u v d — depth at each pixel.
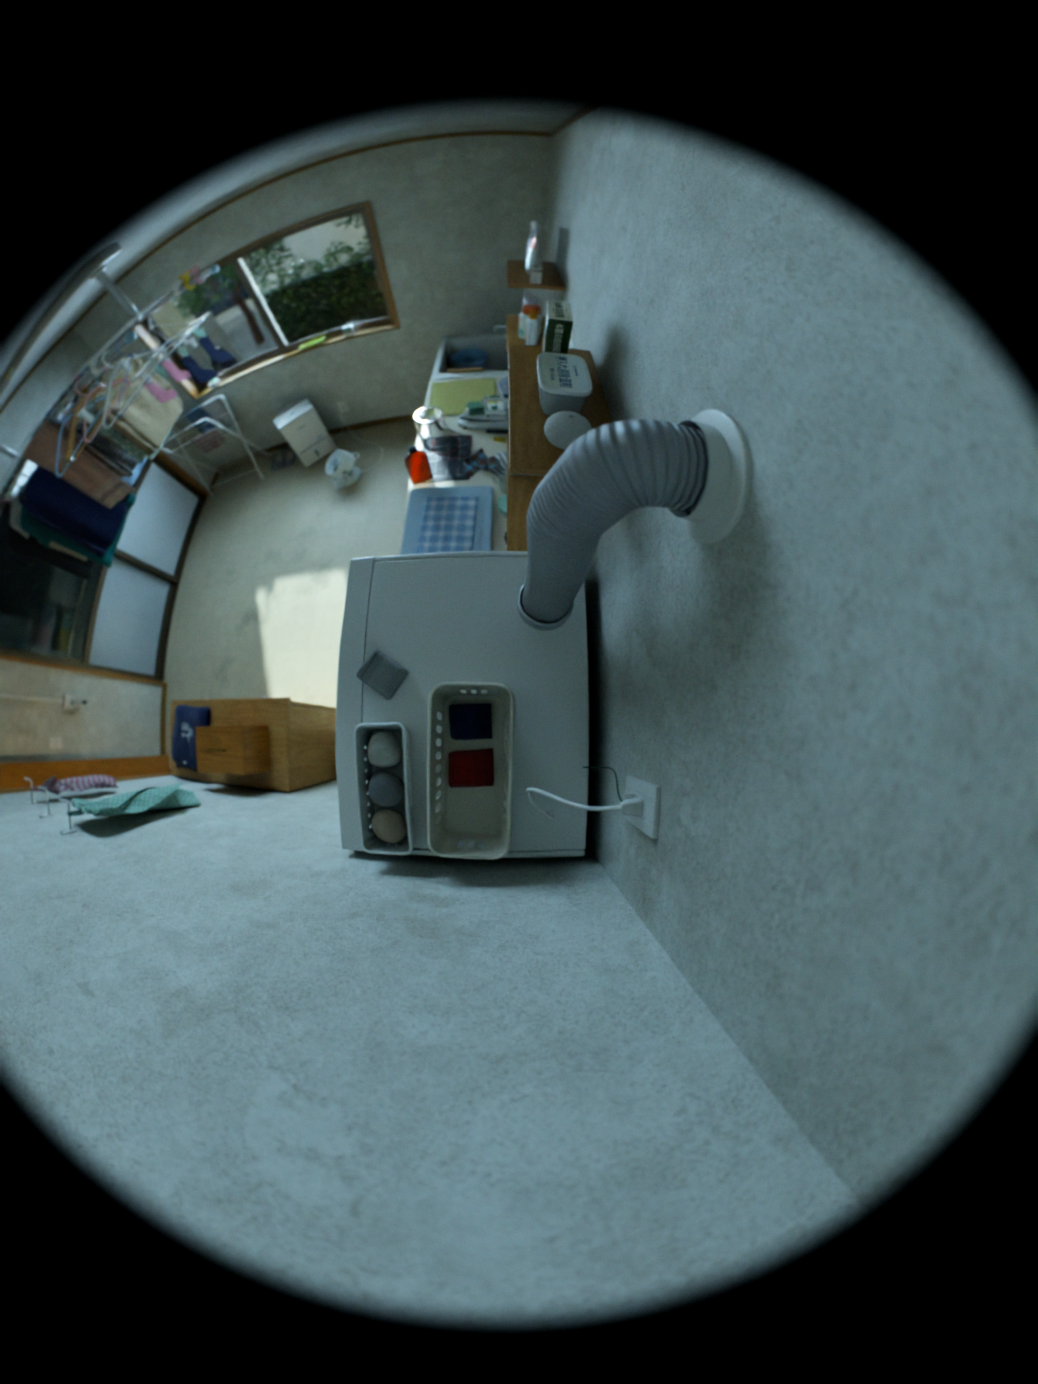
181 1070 0.085
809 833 0.168
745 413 0.173
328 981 0.282
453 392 1.327
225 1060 0.122
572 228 0.273
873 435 0.070
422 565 0.712
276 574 2.151
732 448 0.202
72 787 0.549
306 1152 0.068
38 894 0.139
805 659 0.181
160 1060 0.081
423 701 0.699
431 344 1.429
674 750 0.396
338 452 1.917
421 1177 0.070
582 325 0.504
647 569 0.456
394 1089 0.152
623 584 0.564
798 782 0.187
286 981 0.261
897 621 0.098
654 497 0.260
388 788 0.624
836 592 0.143
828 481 0.121
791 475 0.153
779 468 0.163
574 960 0.357
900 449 0.057
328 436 2.011
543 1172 0.079
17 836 0.200
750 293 0.079
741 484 0.208
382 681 0.679
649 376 0.308
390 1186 0.058
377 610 0.707
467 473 1.299
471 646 0.704
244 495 2.188
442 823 0.676
